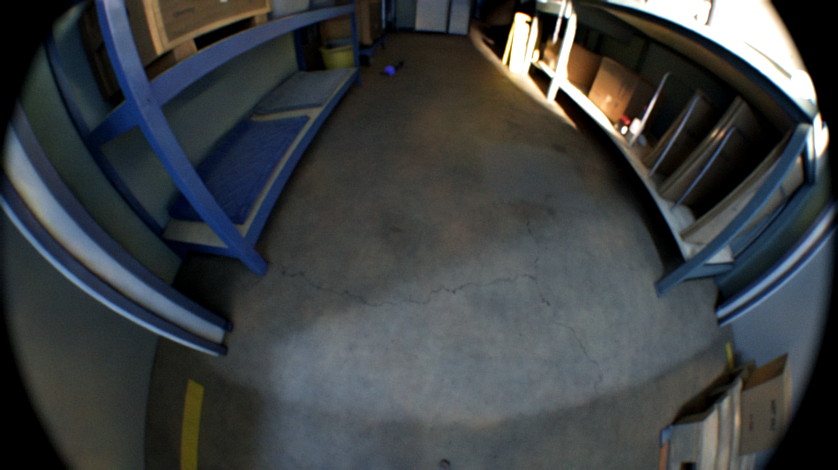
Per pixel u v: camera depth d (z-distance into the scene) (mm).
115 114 149
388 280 608
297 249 651
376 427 400
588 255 664
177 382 367
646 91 739
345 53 1269
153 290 272
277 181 639
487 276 621
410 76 1508
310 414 402
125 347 278
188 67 231
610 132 891
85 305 167
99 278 144
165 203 508
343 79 1120
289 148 717
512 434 385
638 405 365
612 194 857
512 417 409
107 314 239
